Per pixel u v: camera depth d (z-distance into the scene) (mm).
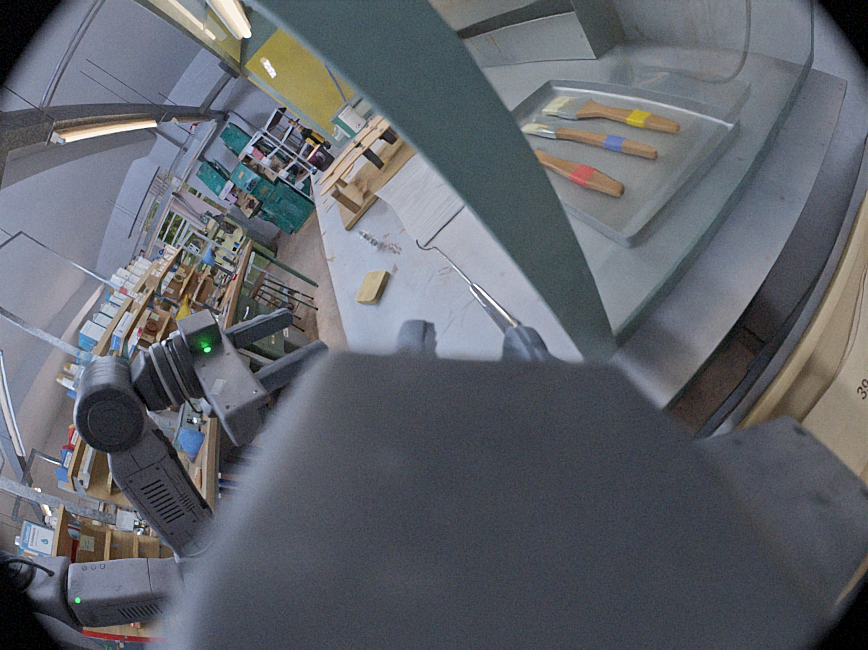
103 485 699
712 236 157
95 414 129
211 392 190
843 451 71
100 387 134
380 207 534
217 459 918
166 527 187
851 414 74
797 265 327
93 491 637
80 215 2493
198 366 204
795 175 116
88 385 129
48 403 2882
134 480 162
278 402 2532
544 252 95
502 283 277
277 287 4093
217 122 3965
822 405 94
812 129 101
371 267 451
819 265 270
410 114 53
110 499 689
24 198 905
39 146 949
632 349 180
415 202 449
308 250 3775
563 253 99
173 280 1967
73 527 476
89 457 756
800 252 304
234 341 268
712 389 704
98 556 475
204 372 202
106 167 2237
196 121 2597
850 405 76
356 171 764
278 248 5322
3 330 1224
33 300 1855
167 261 1876
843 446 72
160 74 2394
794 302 383
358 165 784
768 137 120
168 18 185
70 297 3152
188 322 213
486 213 76
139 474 167
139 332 1570
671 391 152
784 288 396
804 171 110
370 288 407
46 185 1165
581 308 127
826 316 96
